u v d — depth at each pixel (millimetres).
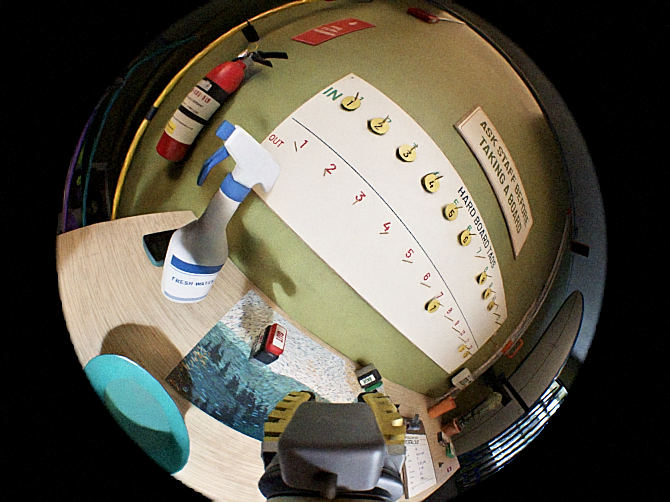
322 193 298
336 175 289
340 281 354
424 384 466
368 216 305
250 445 75
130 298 87
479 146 249
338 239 318
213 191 314
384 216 304
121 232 102
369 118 256
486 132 231
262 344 197
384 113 251
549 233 277
